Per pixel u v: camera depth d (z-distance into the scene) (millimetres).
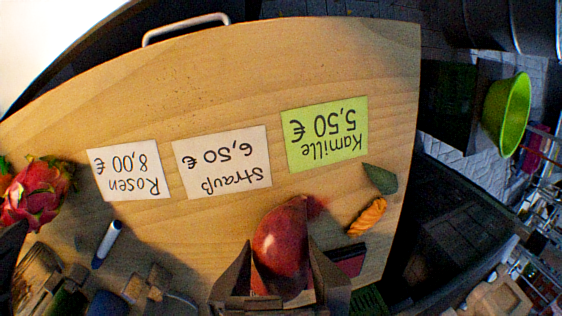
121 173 195
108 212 212
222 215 240
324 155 229
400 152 250
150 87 171
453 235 643
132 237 232
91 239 223
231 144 206
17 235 99
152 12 487
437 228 699
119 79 160
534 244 327
